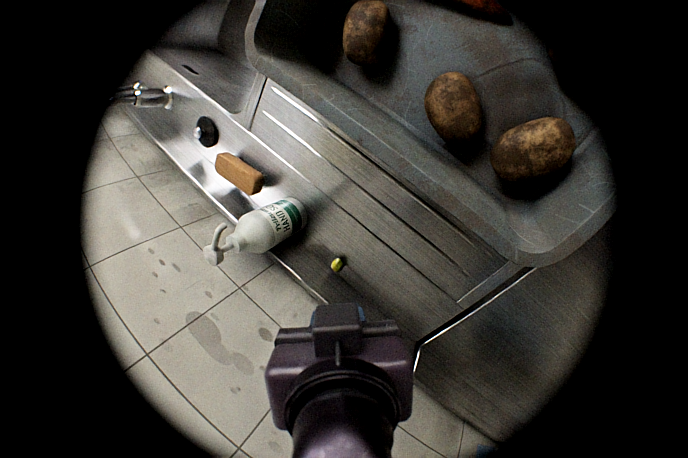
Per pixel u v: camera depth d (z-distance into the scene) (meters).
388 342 0.159
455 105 0.237
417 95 0.290
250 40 0.251
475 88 0.260
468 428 0.365
